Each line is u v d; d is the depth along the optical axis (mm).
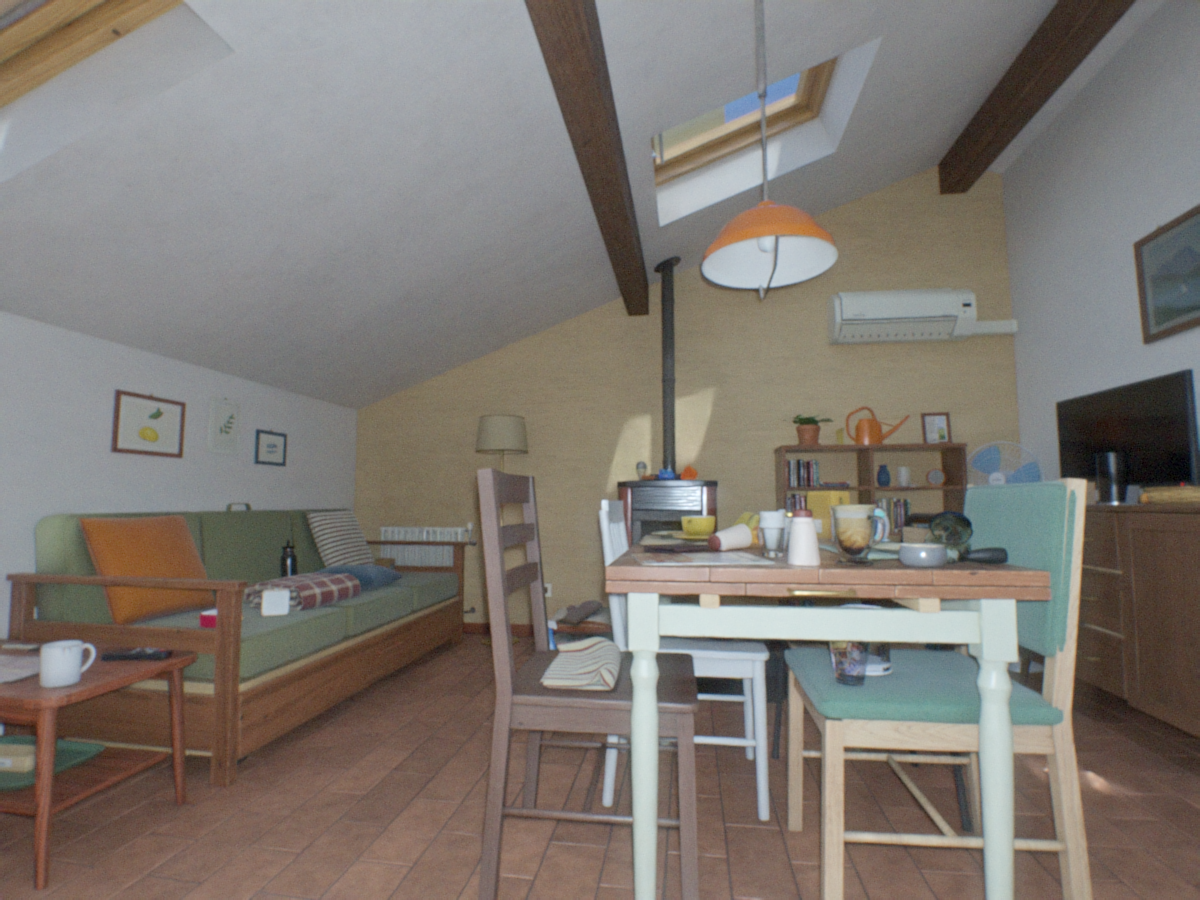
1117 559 2019
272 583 2350
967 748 1130
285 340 2827
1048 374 3158
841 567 1102
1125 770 1821
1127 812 1570
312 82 1563
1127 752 1953
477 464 3941
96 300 2056
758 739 1598
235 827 1522
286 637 2019
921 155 3419
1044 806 1618
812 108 2967
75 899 1217
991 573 1029
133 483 2410
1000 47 2593
